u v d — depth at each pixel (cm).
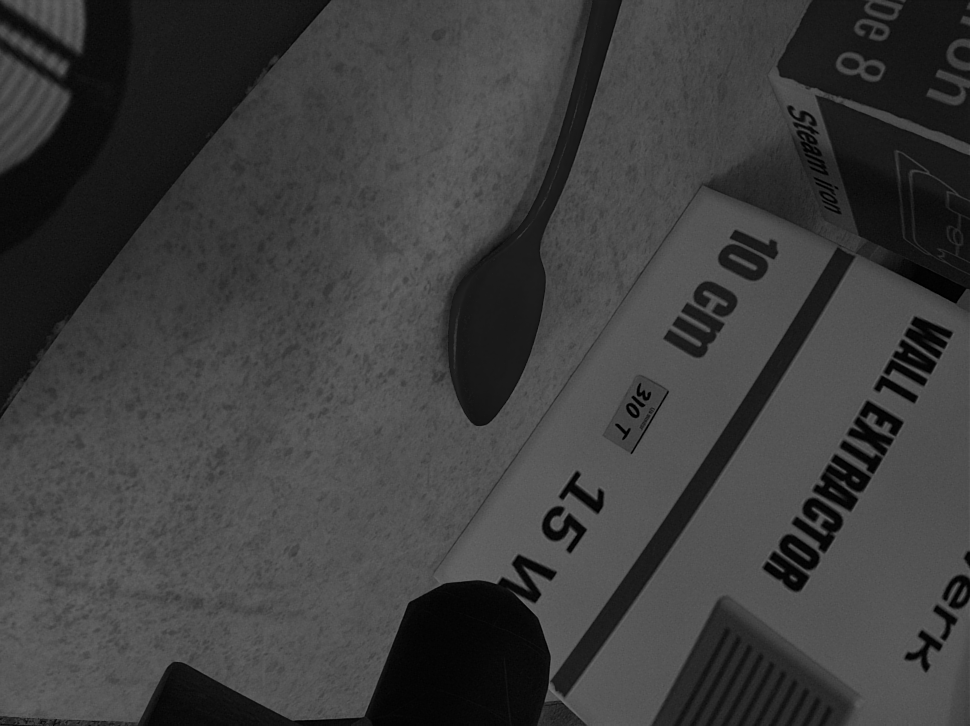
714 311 25.3
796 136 30.7
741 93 26.8
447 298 20.9
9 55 7.9
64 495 15.1
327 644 23.9
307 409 19.1
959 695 17.7
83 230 9.5
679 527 23.1
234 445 17.9
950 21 24.1
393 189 18.0
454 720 7.7
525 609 8.9
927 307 22.1
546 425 26.5
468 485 25.5
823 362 23.0
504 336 22.3
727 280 25.5
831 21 26.6
